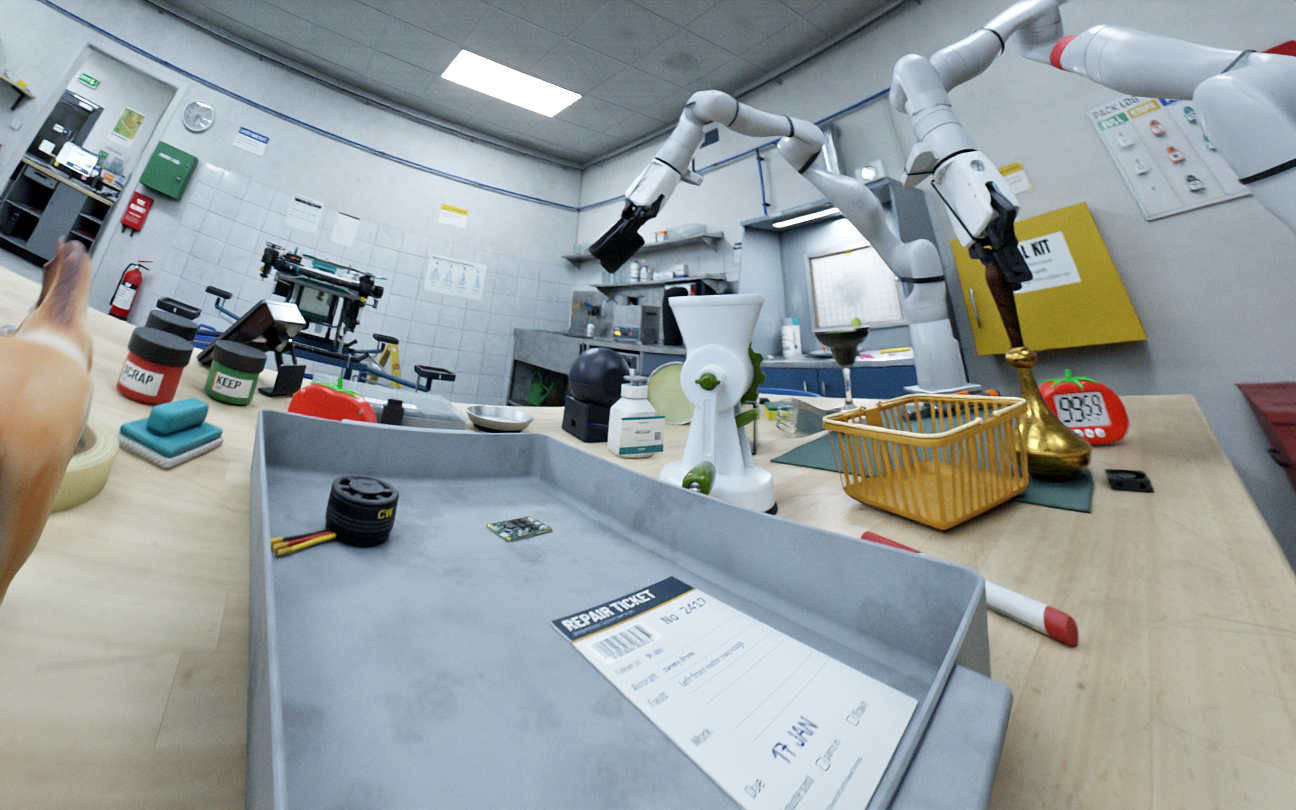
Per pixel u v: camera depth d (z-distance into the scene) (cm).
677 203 344.0
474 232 400.4
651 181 84.3
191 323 39.6
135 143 495.9
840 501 22.7
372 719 6.1
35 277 223.8
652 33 296.7
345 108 407.6
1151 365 62.0
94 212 327.8
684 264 303.7
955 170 40.3
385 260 345.4
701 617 11.8
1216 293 55.1
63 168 344.0
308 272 182.2
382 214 368.4
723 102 88.4
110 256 230.7
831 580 11.3
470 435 31.5
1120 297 70.8
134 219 253.1
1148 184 83.9
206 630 7.8
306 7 329.0
